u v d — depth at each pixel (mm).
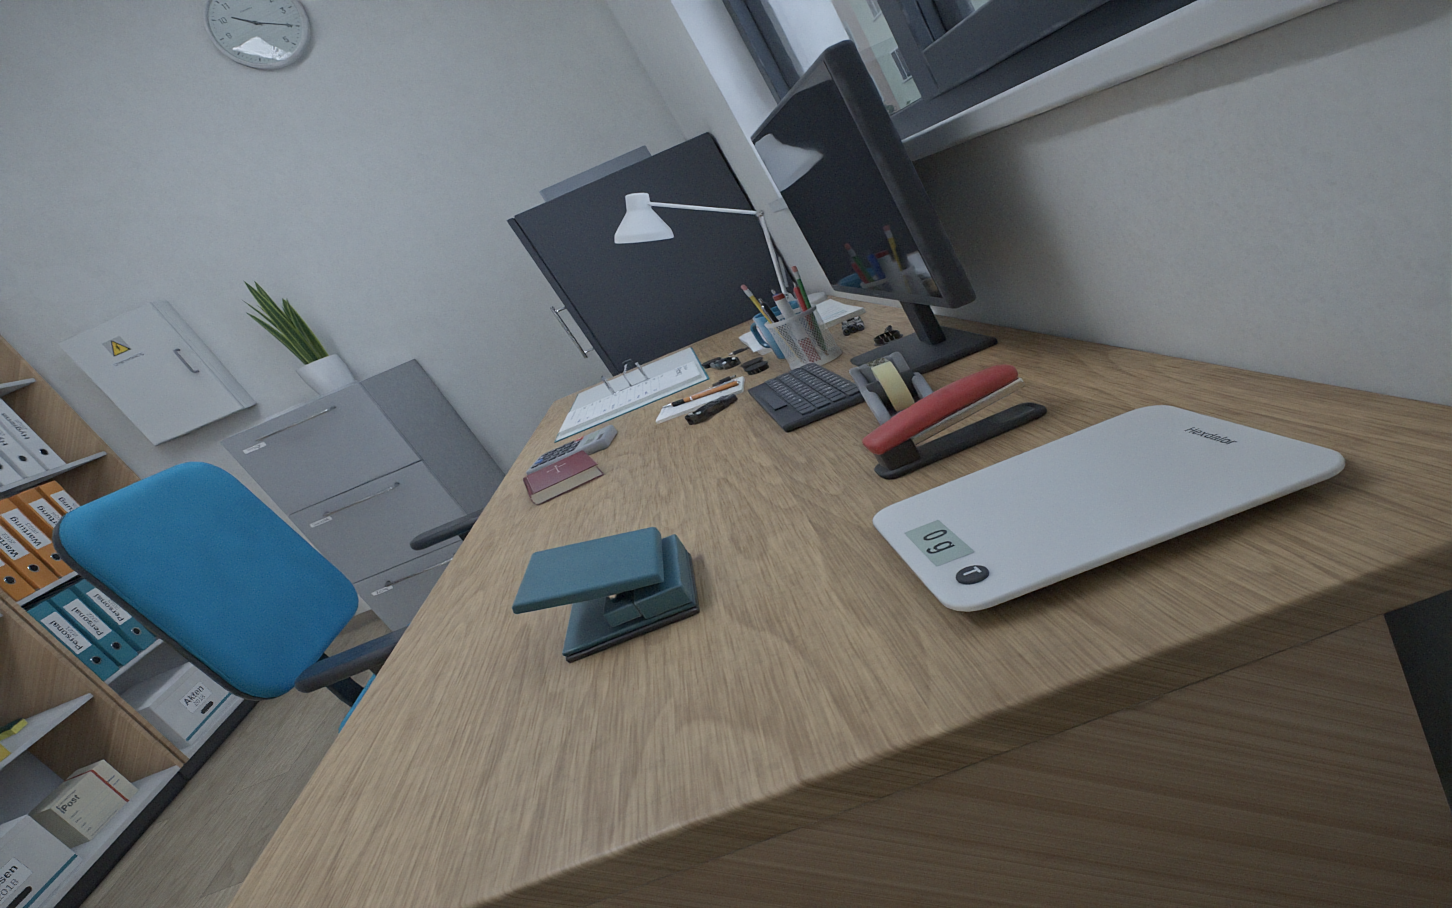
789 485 742
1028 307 894
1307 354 526
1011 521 476
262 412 2880
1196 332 626
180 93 2516
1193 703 378
